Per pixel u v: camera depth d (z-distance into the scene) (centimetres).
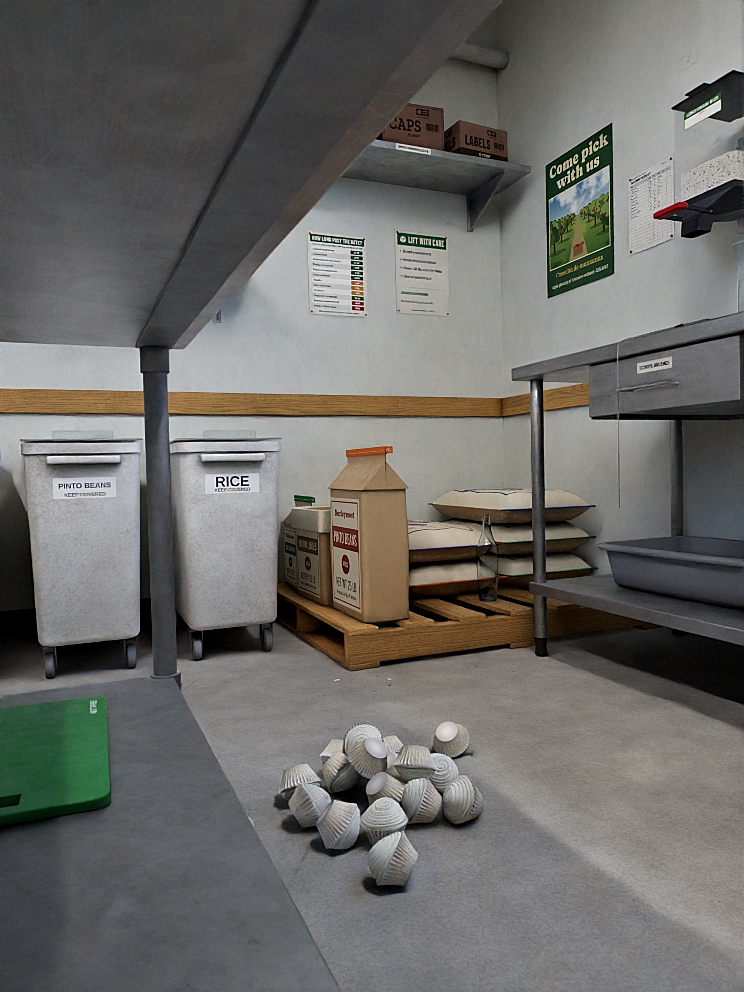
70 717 101.2
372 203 322.6
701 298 240.7
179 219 64.1
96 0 34.4
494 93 346.0
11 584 269.1
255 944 53.4
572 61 295.9
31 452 201.2
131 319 104.4
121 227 65.8
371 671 210.9
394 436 329.4
